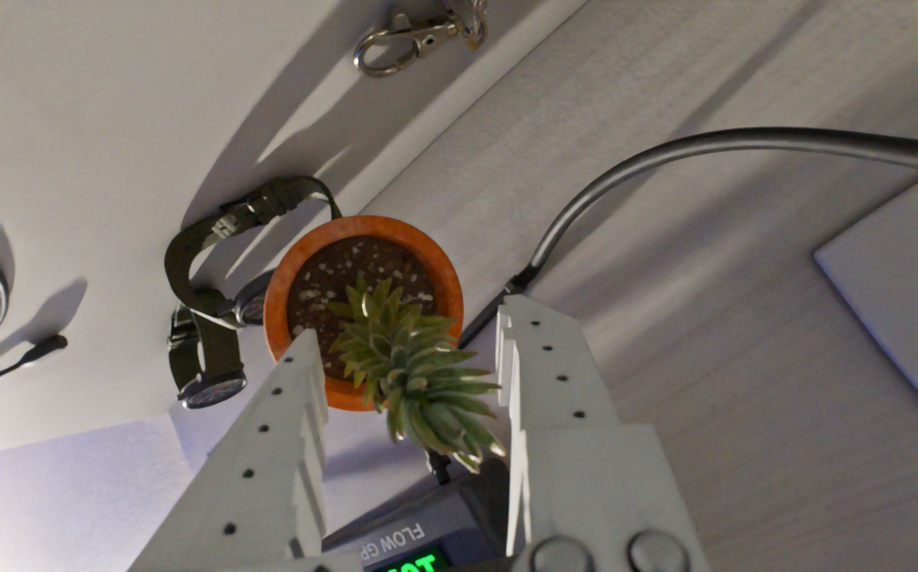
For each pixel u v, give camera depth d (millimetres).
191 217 211
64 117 135
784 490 175
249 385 340
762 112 184
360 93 203
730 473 187
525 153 238
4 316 186
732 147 133
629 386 211
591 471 55
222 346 252
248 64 159
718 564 186
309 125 204
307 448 75
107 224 184
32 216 158
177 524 58
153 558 54
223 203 216
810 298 174
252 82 167
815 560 168
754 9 184
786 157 179
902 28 159
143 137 159
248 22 145
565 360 91
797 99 177
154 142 164
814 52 173
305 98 189
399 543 220
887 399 159
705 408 194
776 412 179
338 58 180
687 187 200
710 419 192
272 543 57
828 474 168
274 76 170
